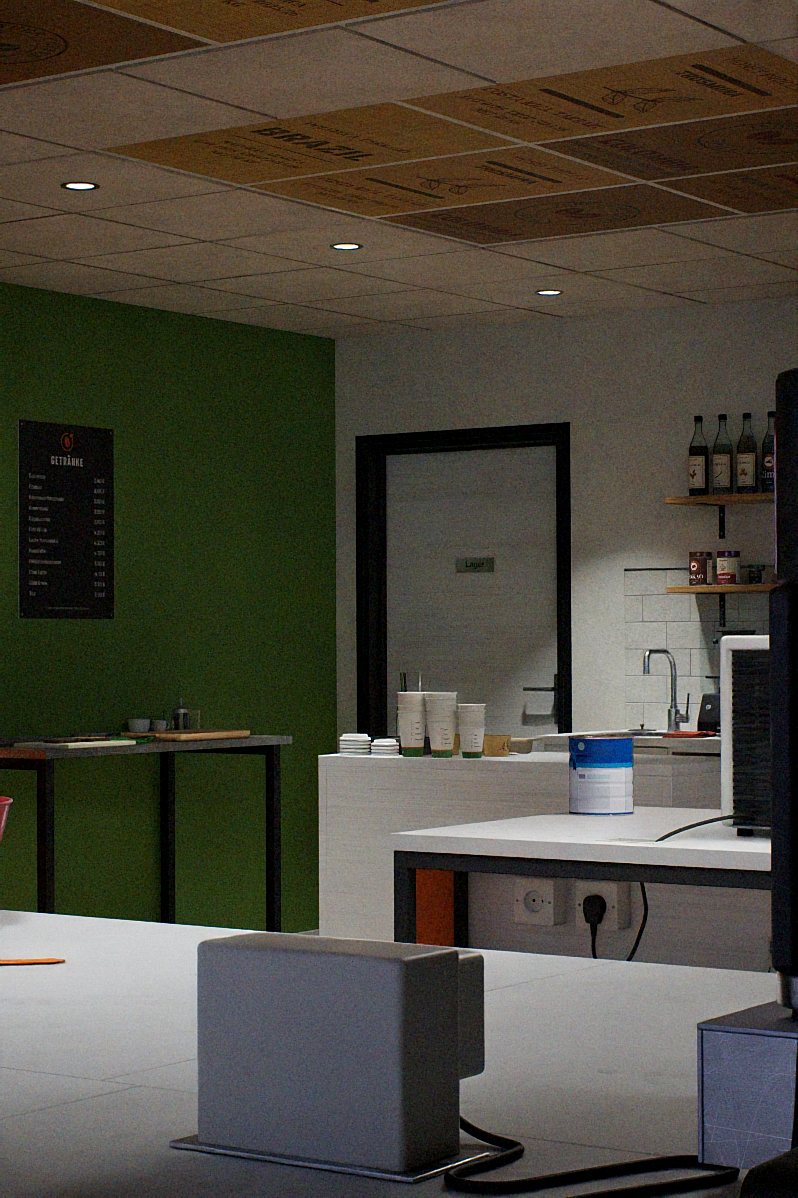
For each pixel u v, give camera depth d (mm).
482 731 6945
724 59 5219
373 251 7698
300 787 9713
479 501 9665
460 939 4378
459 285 8462
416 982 1537
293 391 9709
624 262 7953
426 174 6488
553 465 9467
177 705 9080
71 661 8595
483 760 6846
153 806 8957
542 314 9209
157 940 2744
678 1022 2136
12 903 8330
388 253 7739
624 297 8762
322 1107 1559
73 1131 1674
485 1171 1541
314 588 9809
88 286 8427
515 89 5492
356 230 7303
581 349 9272
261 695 9508
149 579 8955
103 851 8723
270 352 9586
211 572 9259
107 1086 1843
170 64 5194
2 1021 2162
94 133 5893
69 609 8579
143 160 6277
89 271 8085
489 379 9513
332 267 8058
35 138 5965
